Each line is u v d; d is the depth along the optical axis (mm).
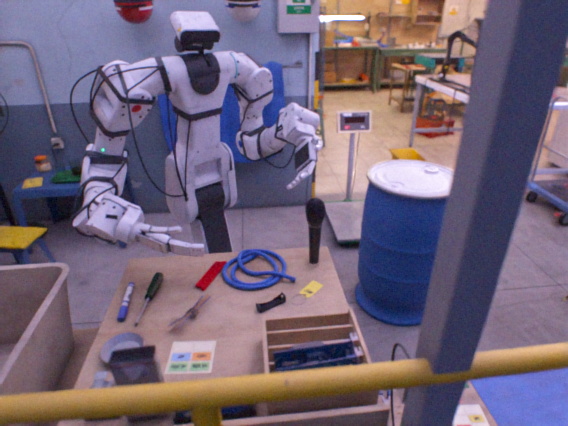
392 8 7445
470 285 479
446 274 496
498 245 454
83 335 1139
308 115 1195
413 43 7792
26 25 2433
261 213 3132
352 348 728
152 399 514
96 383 708
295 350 715
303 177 1069
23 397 510
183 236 2821
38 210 3021
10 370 752
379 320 2051
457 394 580
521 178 415
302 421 667
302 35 2652
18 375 784
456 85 3701
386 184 1815
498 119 380
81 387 775
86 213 1006
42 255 2604
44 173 2692
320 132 4628
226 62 1216
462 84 3642
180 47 1120
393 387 549
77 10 2429
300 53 2705
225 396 523
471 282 477
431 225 1739
